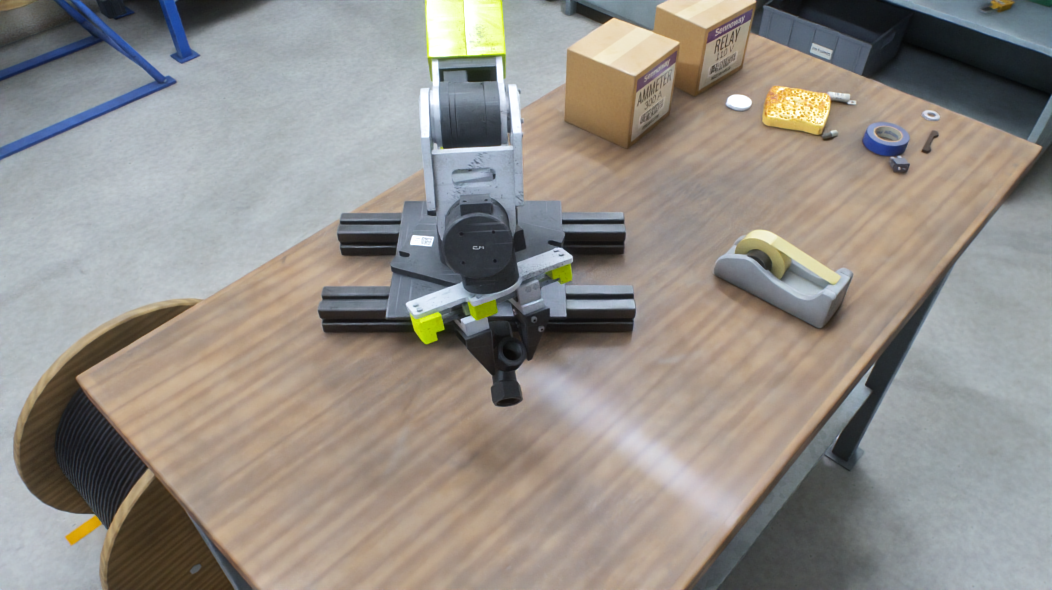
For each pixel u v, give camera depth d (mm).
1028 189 2486
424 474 819
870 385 1631
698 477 817
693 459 831
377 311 923
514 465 826
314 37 3132
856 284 1008
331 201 2442
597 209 1107
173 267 2242
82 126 2714
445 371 911
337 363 919
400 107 2795
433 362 920
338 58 3022
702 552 761
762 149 1204
